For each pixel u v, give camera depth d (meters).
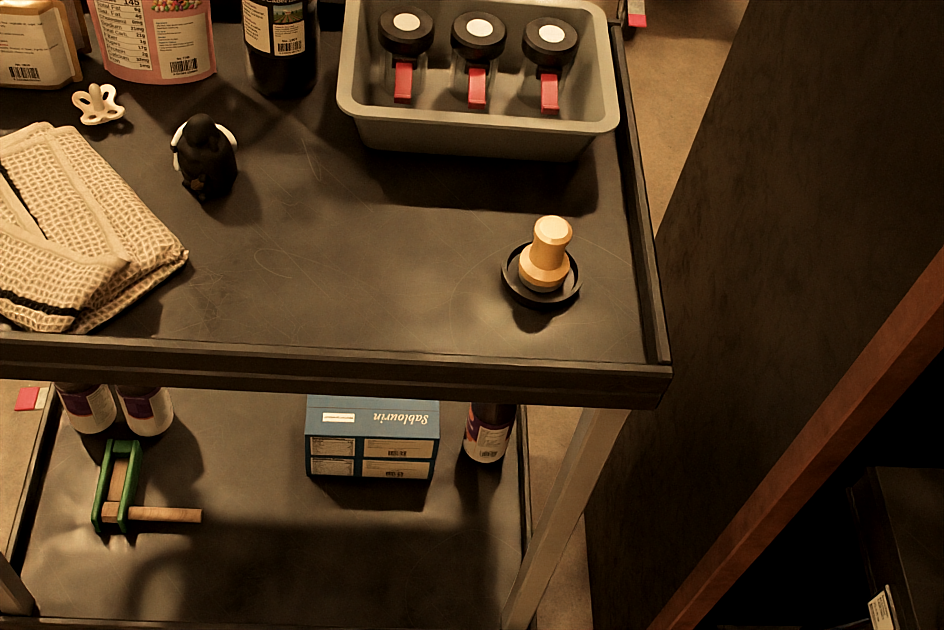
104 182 0.871
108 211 0.851
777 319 0.937
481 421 1.427
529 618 1.323
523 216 0.928
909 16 0.725
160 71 0.963
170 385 0.810
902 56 0.732
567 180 0.961
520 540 1.467
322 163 0.940
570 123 0.906
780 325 0.929
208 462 1.485
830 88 0.850
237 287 0.847
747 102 1.046
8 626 1.298
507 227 0.918
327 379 0.807
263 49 0.935
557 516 1.058
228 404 1.546
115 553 1.389
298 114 0.974
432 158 0.959
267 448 1.509
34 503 1.418
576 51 0.970
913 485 0.763
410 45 0.938
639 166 0.940
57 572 1.364
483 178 0.951
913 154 0.710
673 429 1.240
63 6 0.895
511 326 0.854
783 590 1.189
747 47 1.055
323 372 0.796
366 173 0.939
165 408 1.458
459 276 0.879
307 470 1.477
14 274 0.797
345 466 1.466
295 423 1.539
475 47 0.942
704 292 1.152
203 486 1.462
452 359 0.792
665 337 0.827
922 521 0.745
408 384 0.813
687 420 1.187
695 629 1.184
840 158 0.825
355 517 1.460
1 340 0.759
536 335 0.851
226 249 0.869
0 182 0.838
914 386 0.736
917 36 0.712
